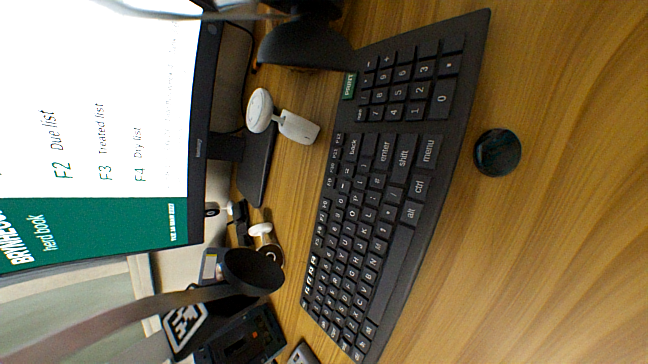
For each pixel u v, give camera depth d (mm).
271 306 335
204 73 240
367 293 154
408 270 132
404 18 144
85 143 174
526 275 89
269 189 333
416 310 139
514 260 95
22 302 953
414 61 127
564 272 77
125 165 213
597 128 70
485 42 103
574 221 76
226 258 80
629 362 66
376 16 165
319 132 230
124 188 221
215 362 215
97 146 183
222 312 59
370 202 154
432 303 130
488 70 103
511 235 97
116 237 232
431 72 115
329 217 196
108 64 163
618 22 68
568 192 78
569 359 75
